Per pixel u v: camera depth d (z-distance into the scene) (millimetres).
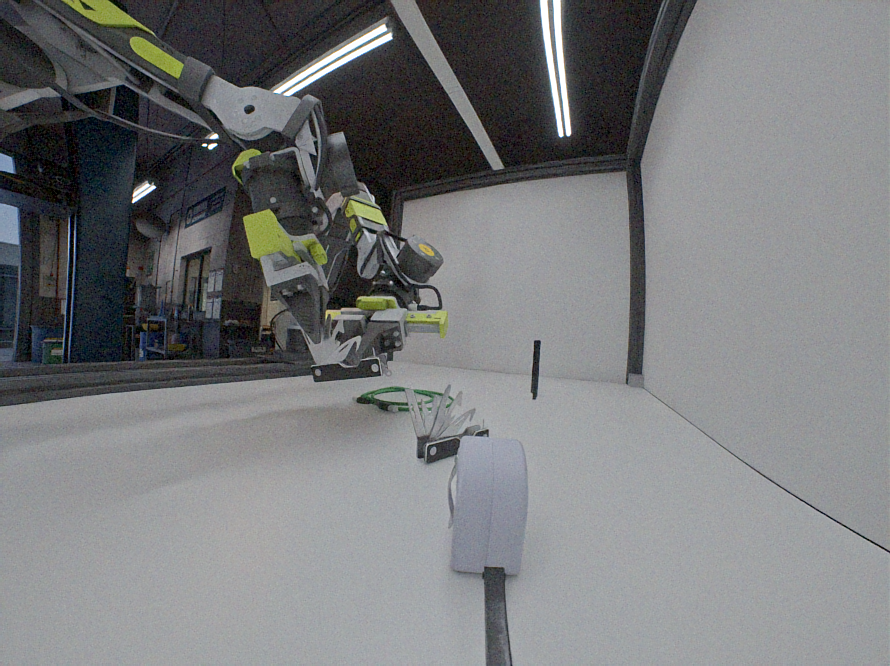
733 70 273
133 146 2110
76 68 264
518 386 700
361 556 126
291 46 2772
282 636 81
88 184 1927
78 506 133
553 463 252
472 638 86
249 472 191
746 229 250
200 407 325
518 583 113
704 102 329
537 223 948
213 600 90
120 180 2057
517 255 976
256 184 250
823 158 175
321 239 603
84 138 1920
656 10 2285
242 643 78
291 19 2503
